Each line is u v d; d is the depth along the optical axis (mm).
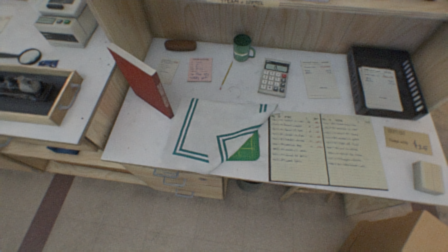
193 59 1074
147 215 1470
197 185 1149
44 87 754
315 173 809
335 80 1014
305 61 1069
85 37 907
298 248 1375
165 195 1528
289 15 952
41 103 770
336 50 1078
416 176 795
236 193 1530
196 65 1056
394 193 786
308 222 1442
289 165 824
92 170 1503
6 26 985
